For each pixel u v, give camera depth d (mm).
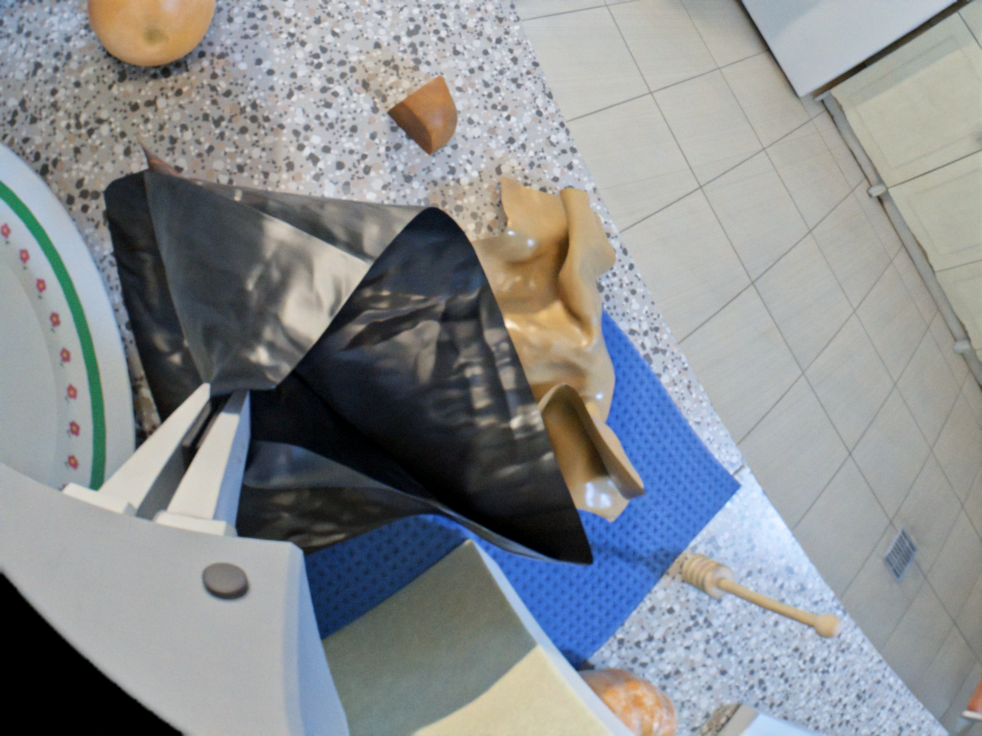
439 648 78
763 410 1069
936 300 1647
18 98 124
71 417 73
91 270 111
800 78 1778
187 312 89
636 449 214
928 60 1547
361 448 121
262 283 99
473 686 60
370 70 260
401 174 239
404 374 139
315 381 128
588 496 148
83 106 149
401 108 240
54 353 84
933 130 1558
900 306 1543
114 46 148
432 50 290
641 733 78
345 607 97
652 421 228
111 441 79
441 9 309
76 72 152
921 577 890
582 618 140
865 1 1547
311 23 252
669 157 1398
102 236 130
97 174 141
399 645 79
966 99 1462
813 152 1755
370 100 251
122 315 120
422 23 296
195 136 182
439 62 289
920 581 880
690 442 230
